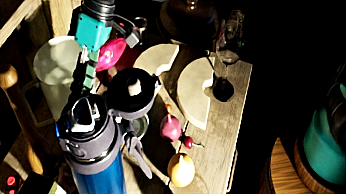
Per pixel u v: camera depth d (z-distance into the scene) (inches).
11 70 26.97
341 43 92.66
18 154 36.57
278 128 77.69
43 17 40.35
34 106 42.22
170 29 53.52
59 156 36.47
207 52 44.98
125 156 36.51
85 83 30.80
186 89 40.26
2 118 37.07
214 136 37.96
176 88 41.63
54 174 35.33
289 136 40.75
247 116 79.64
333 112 32.23
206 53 44.88
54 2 41.77
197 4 55.25
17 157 36.37
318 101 82.28
